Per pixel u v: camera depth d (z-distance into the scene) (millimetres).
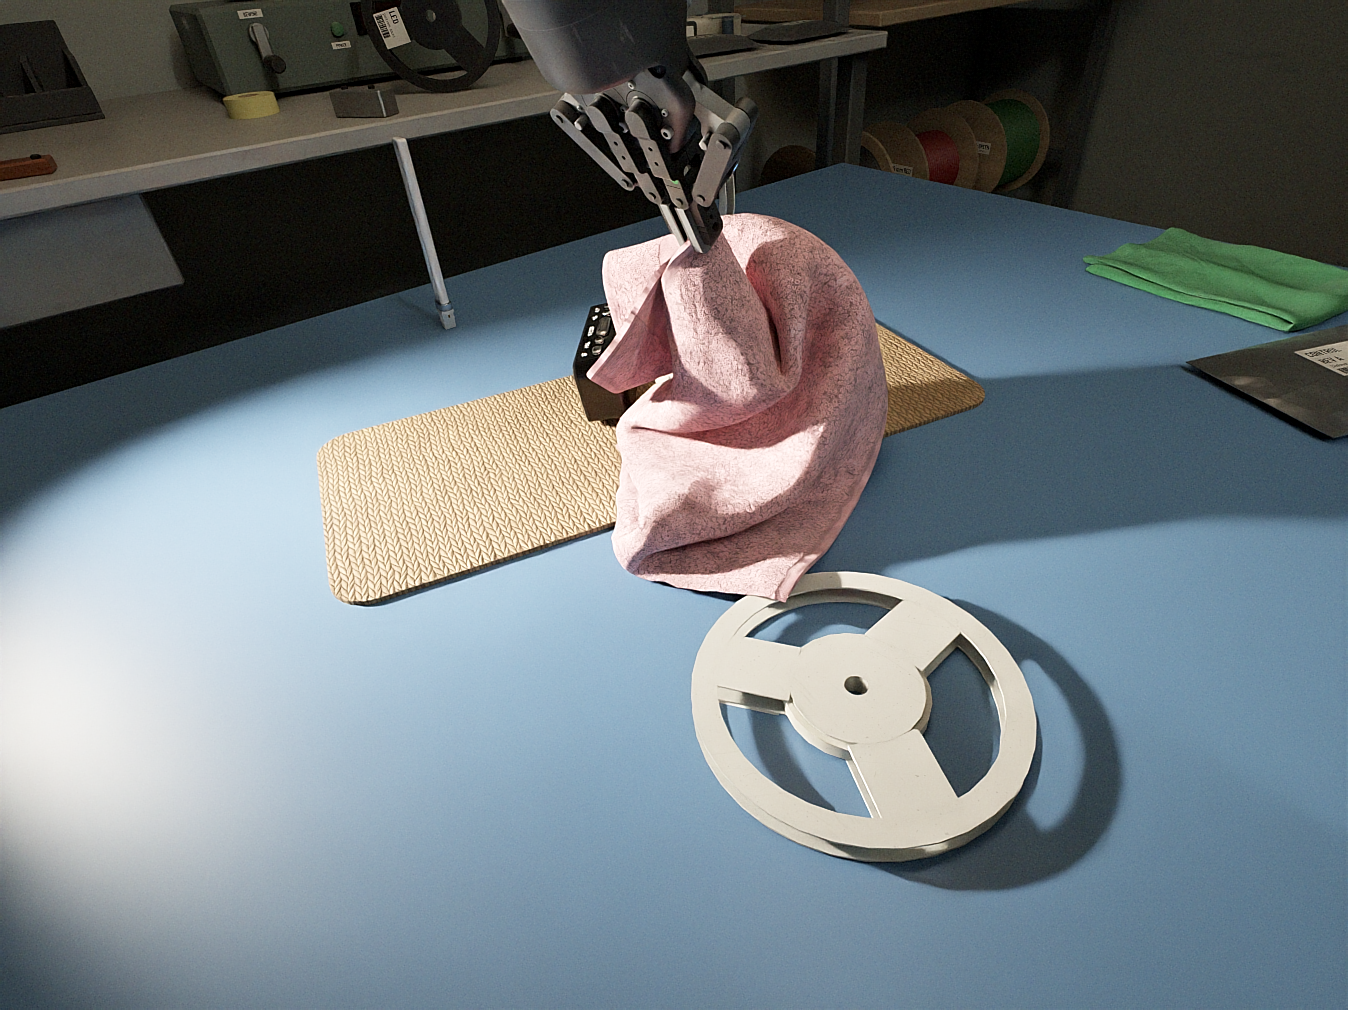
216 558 532
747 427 545
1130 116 2151
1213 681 397
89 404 736
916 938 306
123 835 365
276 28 1020
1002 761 353
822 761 374
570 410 660
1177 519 502
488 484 577
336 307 1550
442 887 335
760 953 306
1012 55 2346
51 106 985
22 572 533
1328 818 335
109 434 685
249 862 350
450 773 381
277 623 476
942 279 853
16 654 468
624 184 421
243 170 812
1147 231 935
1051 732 379
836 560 490
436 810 365
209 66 1047
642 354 510
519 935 317
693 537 469
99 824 371
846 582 454
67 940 327
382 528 541
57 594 511
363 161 1452
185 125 937
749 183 2044
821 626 445
